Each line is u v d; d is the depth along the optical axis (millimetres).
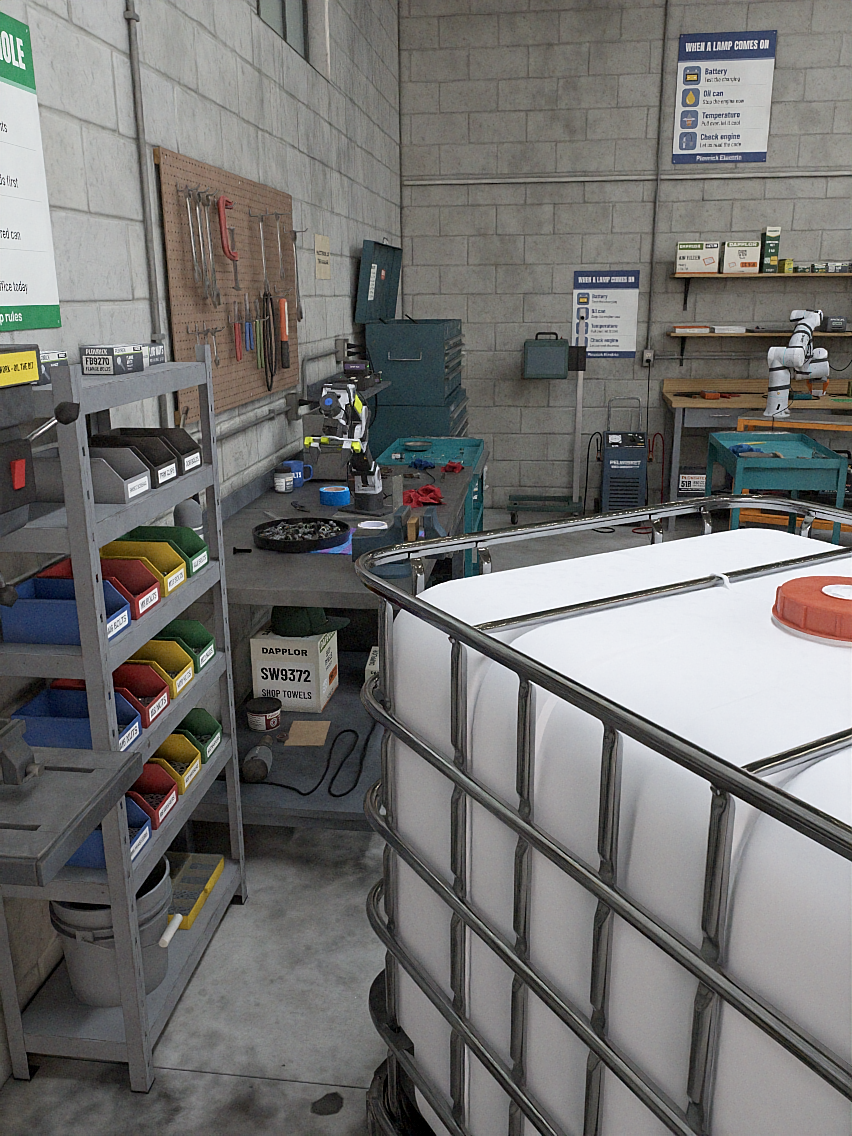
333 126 4730
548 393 7060
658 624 1364
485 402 7136
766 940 917
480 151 6663
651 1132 1119
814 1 6155
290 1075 2038
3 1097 1988
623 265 6745
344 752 2986
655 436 7044
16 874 1222
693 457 7048
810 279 6612
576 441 6759
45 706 1957
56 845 1252
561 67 6452
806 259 6580
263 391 3619
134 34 2444
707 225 6603
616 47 6375
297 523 3054
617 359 6926
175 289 2748
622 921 1110
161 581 2055
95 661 1730
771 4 6191
